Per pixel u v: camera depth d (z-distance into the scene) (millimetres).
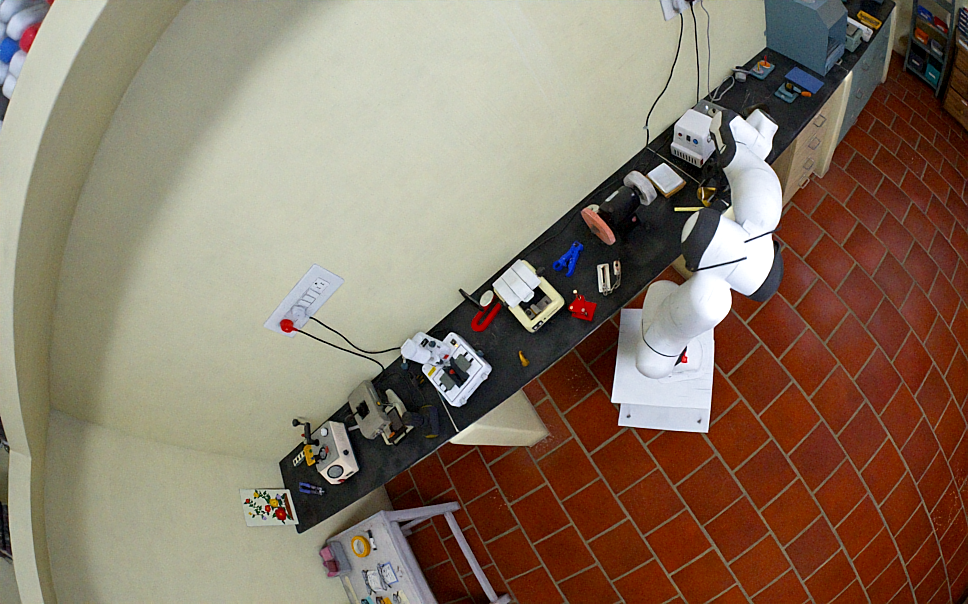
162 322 797
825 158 1350
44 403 505
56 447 560
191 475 1140
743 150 574
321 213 879
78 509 514
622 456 1618
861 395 1054
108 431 862
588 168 1227
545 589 1490
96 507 601
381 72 695
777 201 482
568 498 1661
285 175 755
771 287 505
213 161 628
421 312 1359
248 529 1202
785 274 1485
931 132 919
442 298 1360
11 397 226
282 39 532
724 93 1165
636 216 1131
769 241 509
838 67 872
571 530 1578
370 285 1142
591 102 1016
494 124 936
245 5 435
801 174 1369
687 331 642
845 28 735
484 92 850
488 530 1779
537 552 1606
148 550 698
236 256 821
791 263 1481
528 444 1816
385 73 701
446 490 2001
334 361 1314
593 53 882
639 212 1193
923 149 984
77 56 130
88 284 567
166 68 423
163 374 907
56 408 638
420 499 2055
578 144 1123
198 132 563
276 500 1437
